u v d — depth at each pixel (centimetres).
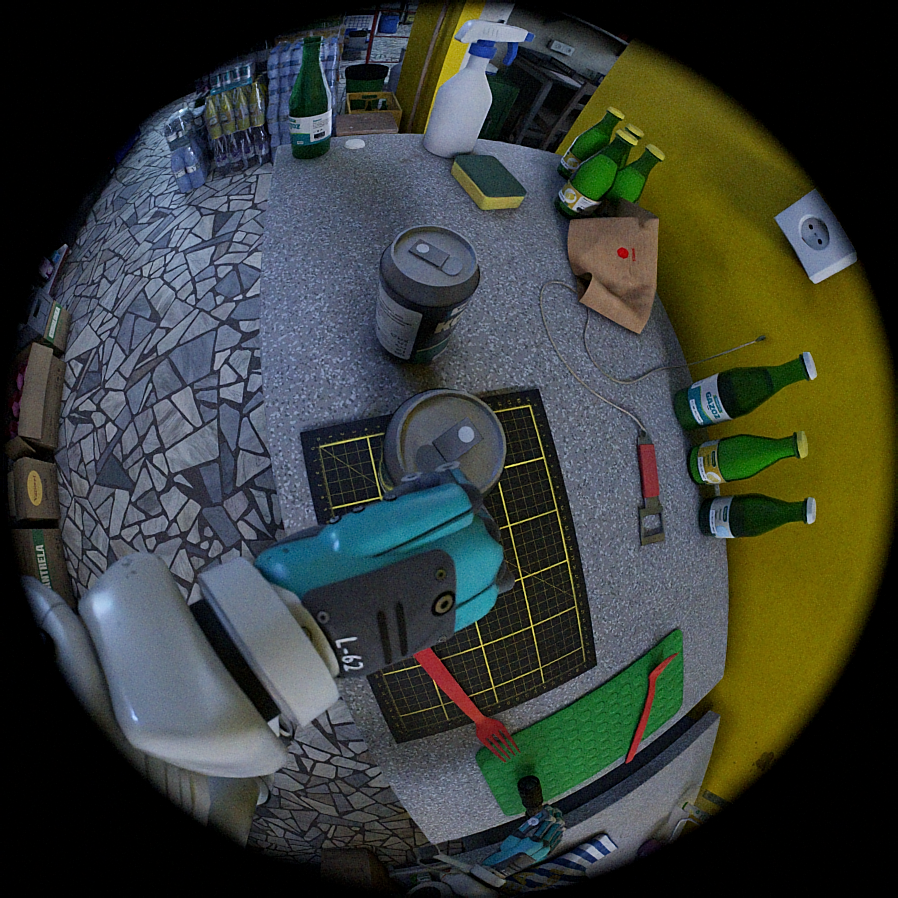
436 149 34.1
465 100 25.1
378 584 7.1
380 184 32.0
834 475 19.6
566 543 29.4
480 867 12.5
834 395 18.6
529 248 35.1
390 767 21.7
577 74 101.6
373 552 7.5
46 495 59.5
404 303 19.3
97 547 73.6
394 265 17.8
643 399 35.3
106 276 86.3
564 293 35.0
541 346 32.7
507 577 13.6
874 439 13.3
